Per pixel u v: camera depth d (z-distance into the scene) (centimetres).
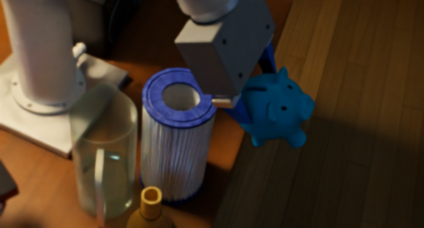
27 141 99.1
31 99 100.3
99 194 77.3
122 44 115.5
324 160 191.6
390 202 184.6
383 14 240.6
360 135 199.8
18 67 95.9
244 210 176.6
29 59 92.4
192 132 80.9
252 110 78.4
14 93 101.5
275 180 184.5
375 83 215.8
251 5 73.8
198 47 68.8
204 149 87.2
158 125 80.7
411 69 222.6
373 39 230.5
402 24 238.1
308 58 219.7
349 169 190.5
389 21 238.3
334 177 187.9
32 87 97.6
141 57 114.0
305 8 237.1
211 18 69.5
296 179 185.7
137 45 115.8
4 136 99.1
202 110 81.3
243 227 173.0
